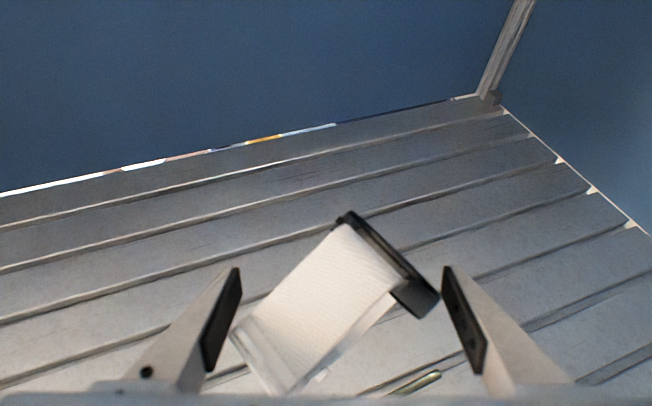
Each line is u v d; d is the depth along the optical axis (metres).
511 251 0.389
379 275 0.093
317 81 0.457
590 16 0.410
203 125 0.444
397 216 0.414
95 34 0.331
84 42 0.333
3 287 0.341
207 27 0.362
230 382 0.296
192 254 0.372
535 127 0.516
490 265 0.377
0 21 0.300
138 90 0.383
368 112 0.529
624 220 0.424
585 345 0.327
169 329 0.090
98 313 0.329
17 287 0.342
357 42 0.437
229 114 0.446
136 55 0.357
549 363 0.077
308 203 0.422
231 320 0.107
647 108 0.381
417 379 0.296
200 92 0.411
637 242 0.404
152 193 0.426
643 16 0.364
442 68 0.518
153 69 0.373
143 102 0.395
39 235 0.380
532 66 0.496
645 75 0.375
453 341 0.324
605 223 0.420
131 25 0.336
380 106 0.529
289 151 0.478
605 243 0.401
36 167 0.406
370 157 0.477
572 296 0.358
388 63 0.477
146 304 0.336
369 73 0.478
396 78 0.501
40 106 0.360
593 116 0.435
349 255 0.096
